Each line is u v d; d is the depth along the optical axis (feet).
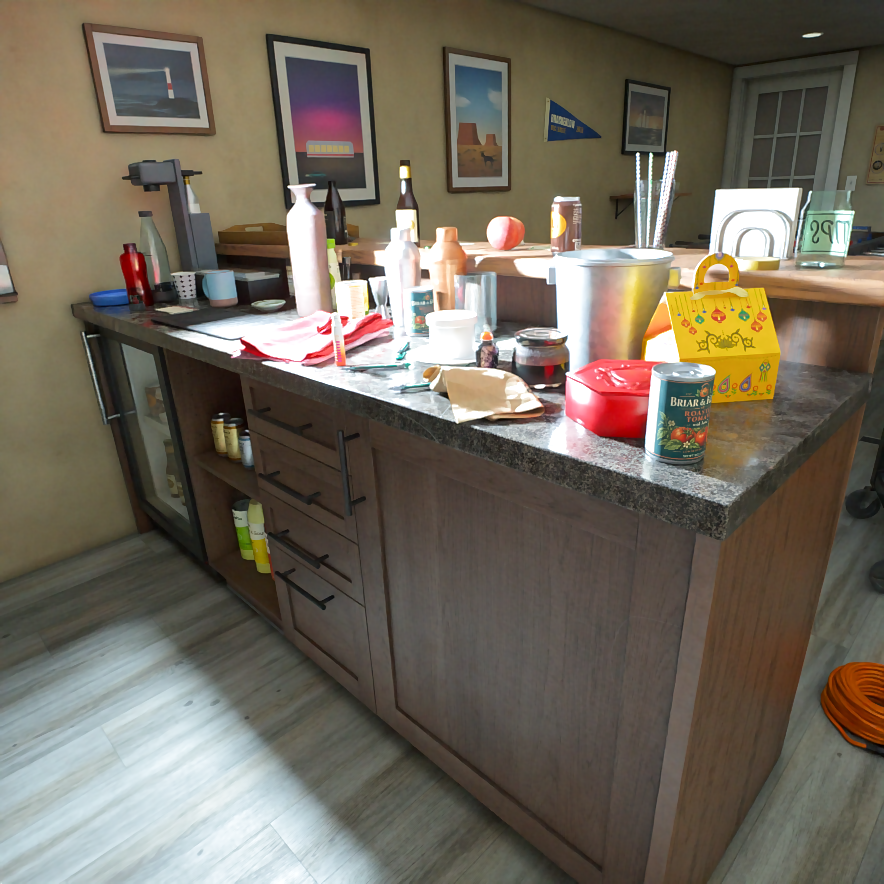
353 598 4.281
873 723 4.533
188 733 4.917
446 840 4.015
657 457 2.289
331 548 4.347
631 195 13.483
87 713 5.141
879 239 10.701
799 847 3.849
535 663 3.122
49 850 4.013
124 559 7.413
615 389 2.505
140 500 7.721
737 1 10.708
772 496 2.457
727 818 3.588
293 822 4.171
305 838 4.060
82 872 3.872
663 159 15.113
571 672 2.949
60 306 6.781
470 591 3.334
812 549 3.342
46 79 6.167
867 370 3.248
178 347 4.881
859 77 14.744
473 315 3.492
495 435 2.623
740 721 3.121
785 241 3.729
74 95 6.374
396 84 9.158
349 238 6.758
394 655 4.154
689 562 2.275
